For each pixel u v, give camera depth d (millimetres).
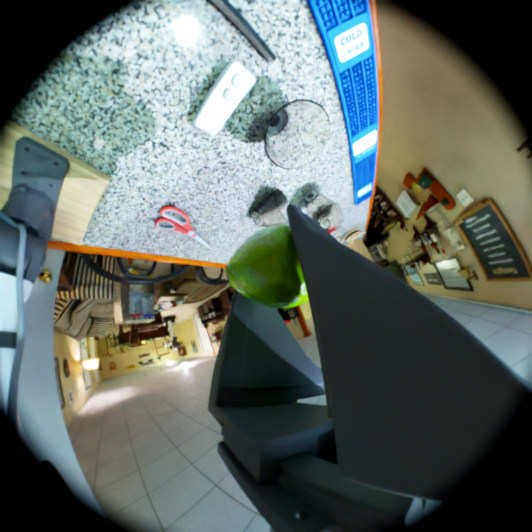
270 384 64
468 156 316
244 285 66
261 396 59
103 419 865
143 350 6016
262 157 231
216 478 361
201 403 1398
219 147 187
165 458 483
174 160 175
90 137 81
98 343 4327
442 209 769
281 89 125
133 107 84
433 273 1322
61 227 129
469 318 599
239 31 50
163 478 316
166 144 148
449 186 580
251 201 332
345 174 332
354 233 746
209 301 4995
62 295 724
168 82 79
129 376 4000
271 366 70
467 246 631
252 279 62
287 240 59
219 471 411
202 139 165
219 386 53
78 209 132
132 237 266
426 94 291
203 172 218
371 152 258
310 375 78
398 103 506
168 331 5315
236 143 191
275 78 110
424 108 372
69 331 975
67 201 110
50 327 241
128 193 180
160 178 190
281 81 114
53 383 169
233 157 213
